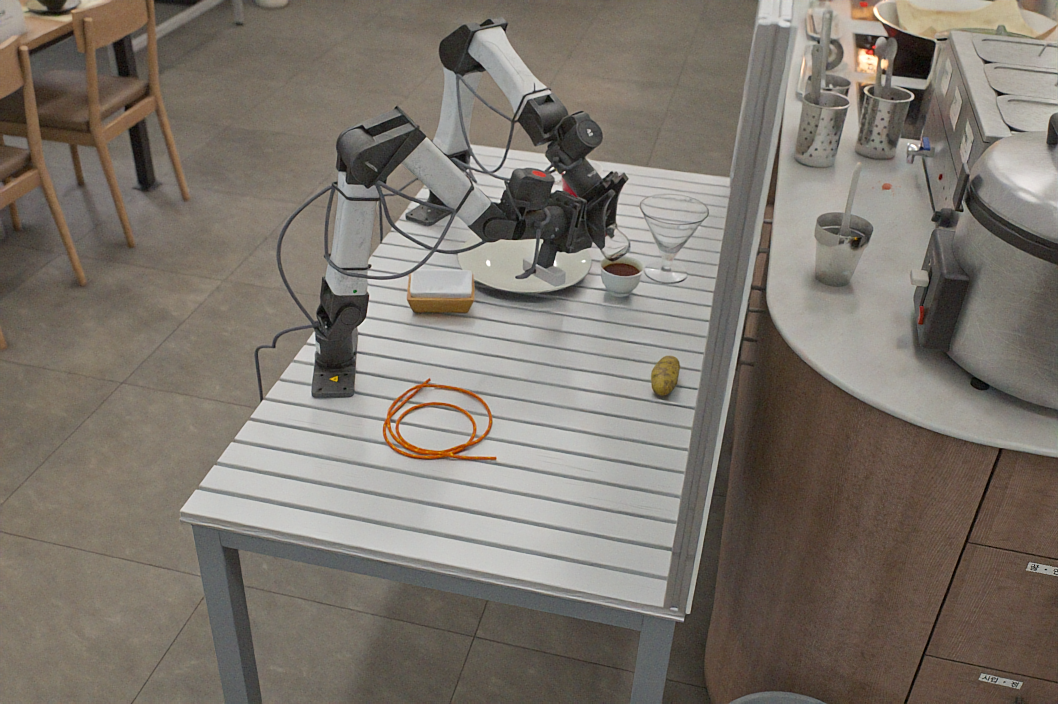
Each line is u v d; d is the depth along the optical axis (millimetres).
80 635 2158
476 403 1699
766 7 966
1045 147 1421
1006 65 1895
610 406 1707
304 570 2336
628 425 1667
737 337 1103
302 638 2176
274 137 4390
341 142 1597
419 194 2347
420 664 2132
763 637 1830
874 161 2142
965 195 1454
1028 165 1379
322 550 1447
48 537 2389
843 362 1511
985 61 1940
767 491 1730
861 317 1619
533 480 1546
